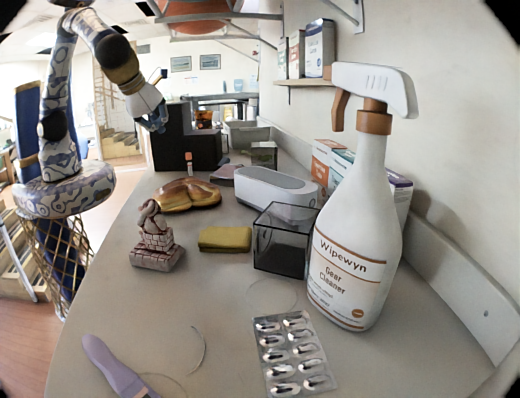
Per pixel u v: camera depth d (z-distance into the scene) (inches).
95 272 14.34
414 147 14.40
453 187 11.58
